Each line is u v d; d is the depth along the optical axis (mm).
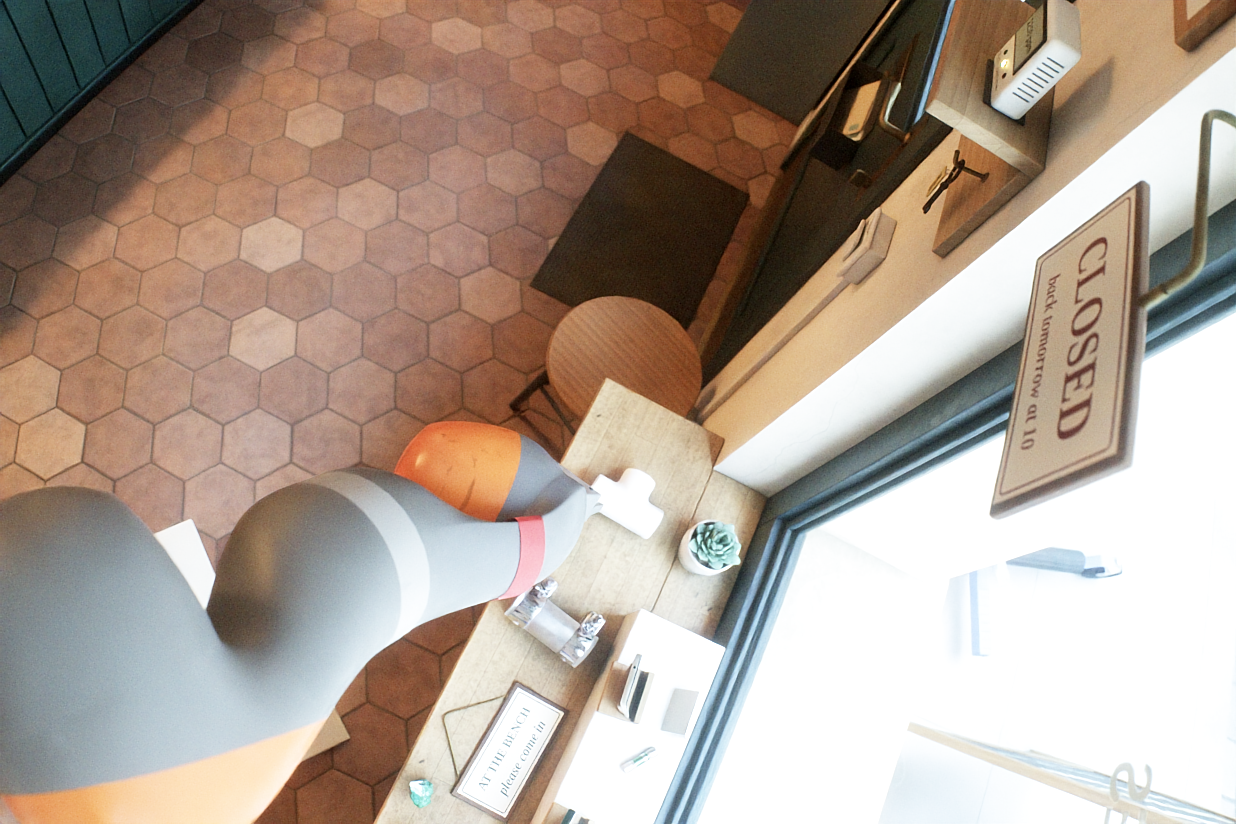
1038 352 537
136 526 394
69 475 1652
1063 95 736
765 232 2246
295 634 467
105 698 344
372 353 1959
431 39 2387
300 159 2105
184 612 393
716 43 2714
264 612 471
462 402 1979
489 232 2175
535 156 2313
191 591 416
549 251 2204
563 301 2152
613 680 1102
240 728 404
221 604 491
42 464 1642
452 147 2249
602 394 1355
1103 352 462
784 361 1286
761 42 2428
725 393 1538
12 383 1683
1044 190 683
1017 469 493
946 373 922
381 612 521
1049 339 531
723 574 1294
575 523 716
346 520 526
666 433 1360
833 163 1683
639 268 2256
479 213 2190
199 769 374
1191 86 523
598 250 2242
